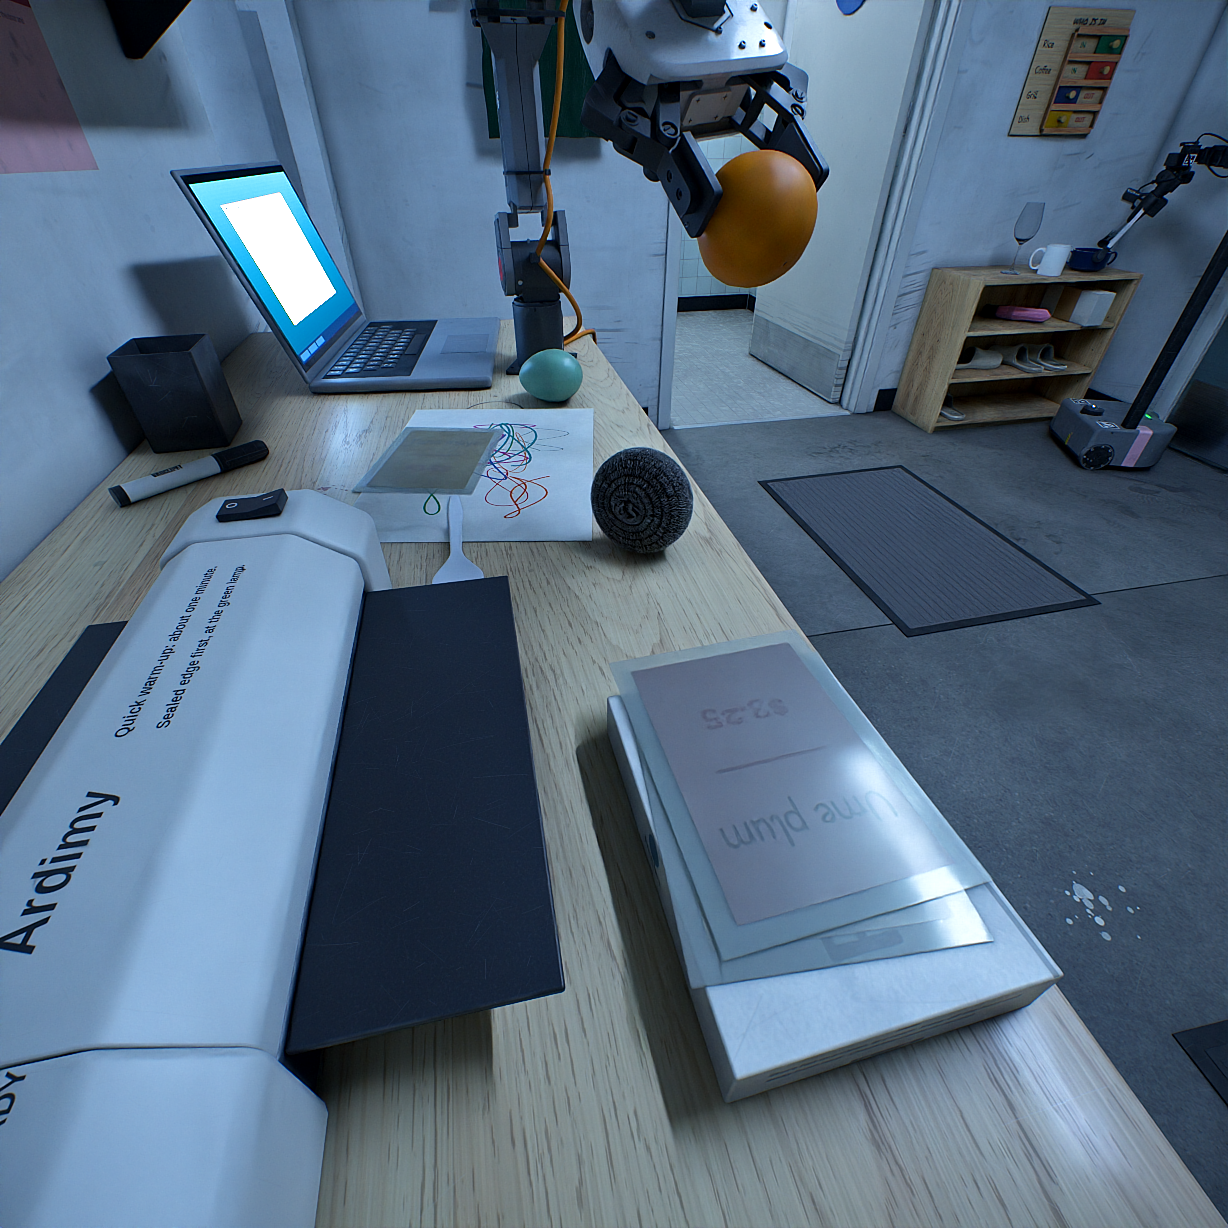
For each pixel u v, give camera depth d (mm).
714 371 3228
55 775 204
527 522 498
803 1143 191
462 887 216
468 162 1902
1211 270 1859
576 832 277
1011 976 203
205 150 908
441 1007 186
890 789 258
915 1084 203
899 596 1637
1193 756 1218
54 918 166
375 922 206
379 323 971
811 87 2578
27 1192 122
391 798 245
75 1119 132
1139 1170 186
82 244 584
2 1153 126
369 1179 184
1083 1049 210
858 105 2339
